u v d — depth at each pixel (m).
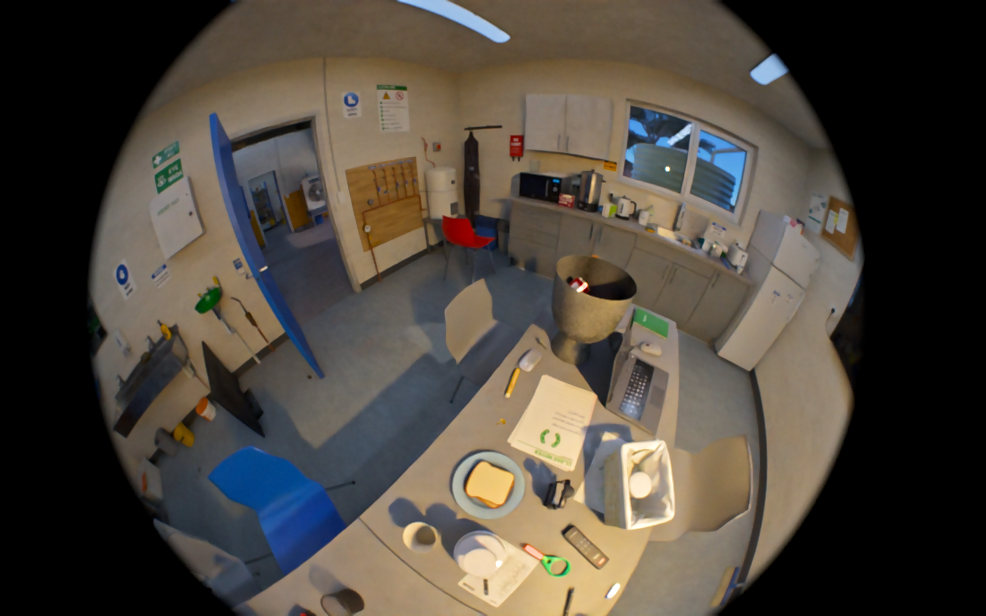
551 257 2.447
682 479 0.548
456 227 2.151
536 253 2.541
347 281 2.750
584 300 0.597
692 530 0.307
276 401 1.326
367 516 0.406
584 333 0.667
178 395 0.742
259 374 1.504
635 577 0.404
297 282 2.821
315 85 1.049
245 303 1.392
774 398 0.706
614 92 1.392
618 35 0.669
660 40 0.478
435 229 3.208
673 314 1.811
